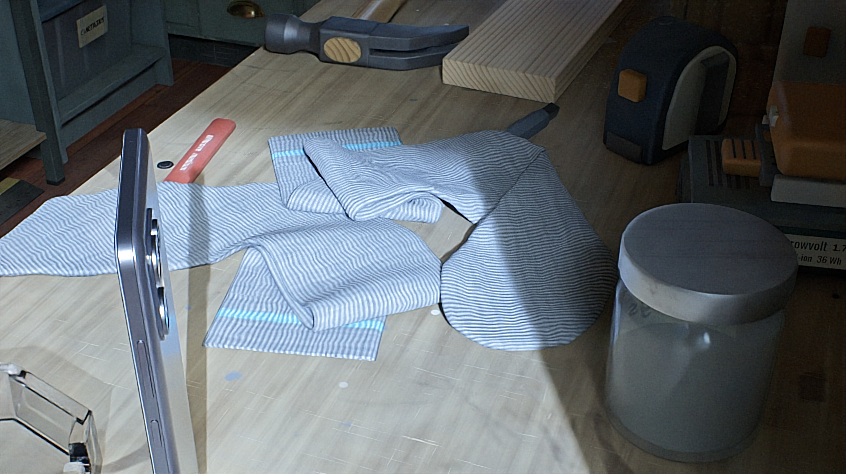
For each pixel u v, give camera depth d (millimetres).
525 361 496
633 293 417
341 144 671
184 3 2770
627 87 638
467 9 882
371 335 506
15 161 2439
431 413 466
